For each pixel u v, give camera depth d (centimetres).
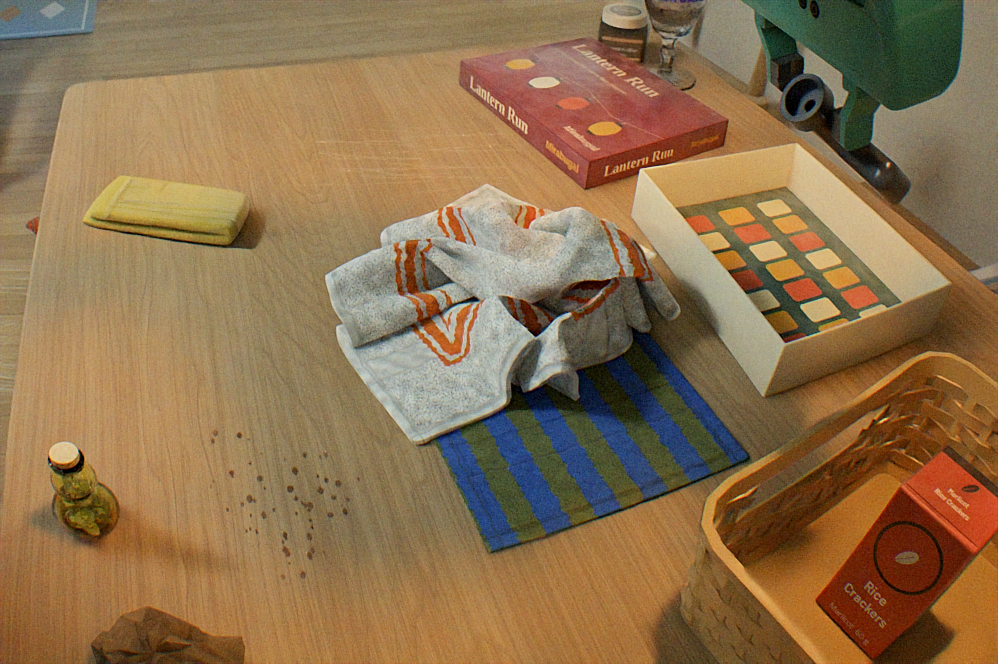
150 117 92.1
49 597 35.0
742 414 47.3
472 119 91.2
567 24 311.7
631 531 39.5
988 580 27.3
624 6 105.6
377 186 78.6
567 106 86.3
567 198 75.5
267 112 93.4
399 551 39.8
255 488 44.5
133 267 66.1
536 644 32.6
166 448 47.4
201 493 43.9
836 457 35.8
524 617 34.5
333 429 49.5
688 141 80.2
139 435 48.3
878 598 26.6
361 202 76.0
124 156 83.7
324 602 36.3
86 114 92.5
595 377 52.6
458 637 33.6
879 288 56.4
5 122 238.8
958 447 34.2
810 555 34.3
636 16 102.2
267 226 72.4
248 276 65.5
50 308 60.3
